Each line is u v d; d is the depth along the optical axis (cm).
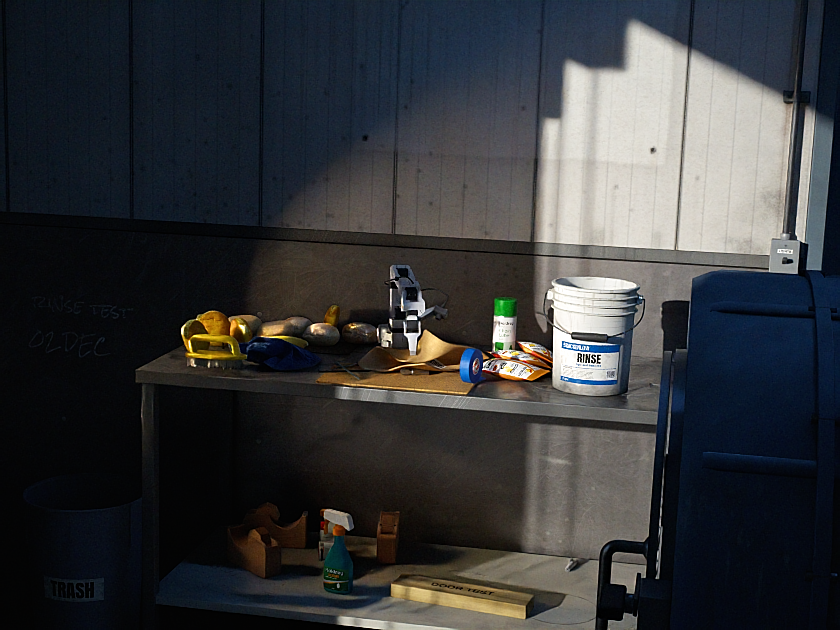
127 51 406.7
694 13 372.8
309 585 374.8
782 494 115.0
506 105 387.2
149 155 411.0
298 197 404.0
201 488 426.5
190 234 413.1
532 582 382.6
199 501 427.4
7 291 428.1
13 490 439.8
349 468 415.6
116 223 416.7
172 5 401.5
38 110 415.6
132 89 408.5
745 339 124.2
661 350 390.5
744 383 120.5
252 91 401.2
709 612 114.5
